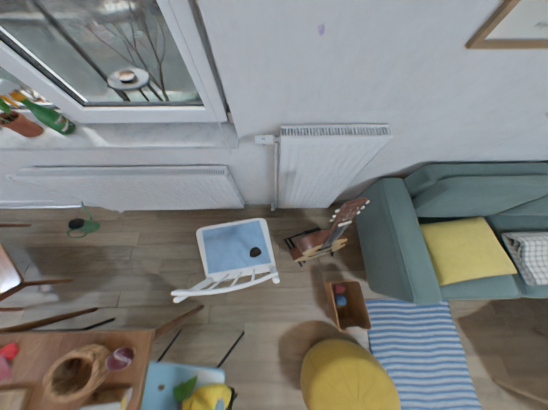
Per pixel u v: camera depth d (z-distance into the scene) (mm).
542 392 1193
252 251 1063
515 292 1036
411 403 1164
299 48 467
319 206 1492
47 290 1398
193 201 1326
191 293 675
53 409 602
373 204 1173
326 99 615
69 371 609
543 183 859
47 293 1390
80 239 1545
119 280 1427
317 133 715
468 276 964
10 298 1376
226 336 1295
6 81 612
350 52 478
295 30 430
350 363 983
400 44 462
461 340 1296
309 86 568
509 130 779
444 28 431
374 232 1173
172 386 848
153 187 1082
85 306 1359
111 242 1537
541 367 1242
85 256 1493
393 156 958
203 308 1360
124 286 1412
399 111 670
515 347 1283
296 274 1453
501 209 1042
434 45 465
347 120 708
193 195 1218
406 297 904
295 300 1384
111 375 636
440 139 829
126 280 1428
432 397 1175
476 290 1036
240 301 1379
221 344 1278
